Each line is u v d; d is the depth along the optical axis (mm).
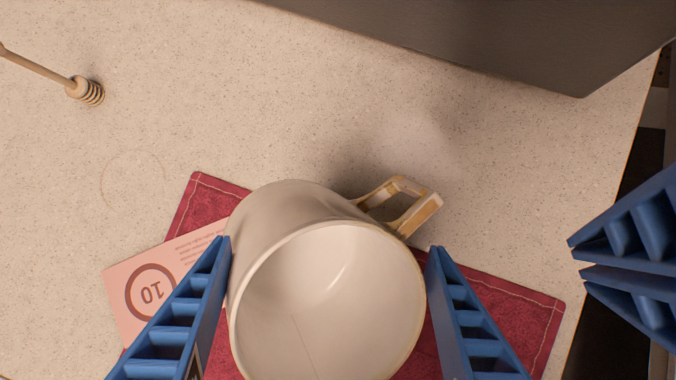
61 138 392
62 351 370
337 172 368
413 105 369
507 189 354
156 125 386
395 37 348
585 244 88
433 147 363
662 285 61
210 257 139
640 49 253
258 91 382
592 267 85
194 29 394
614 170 349
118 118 390
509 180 355
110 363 365
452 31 308
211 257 139
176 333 111
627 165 1022
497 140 360
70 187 386
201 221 369
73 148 390
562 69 306
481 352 115
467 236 353
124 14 401
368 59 377
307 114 376
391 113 370
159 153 383
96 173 386
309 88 378
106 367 365
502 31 286
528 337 337
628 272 73
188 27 395
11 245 384
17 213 387
